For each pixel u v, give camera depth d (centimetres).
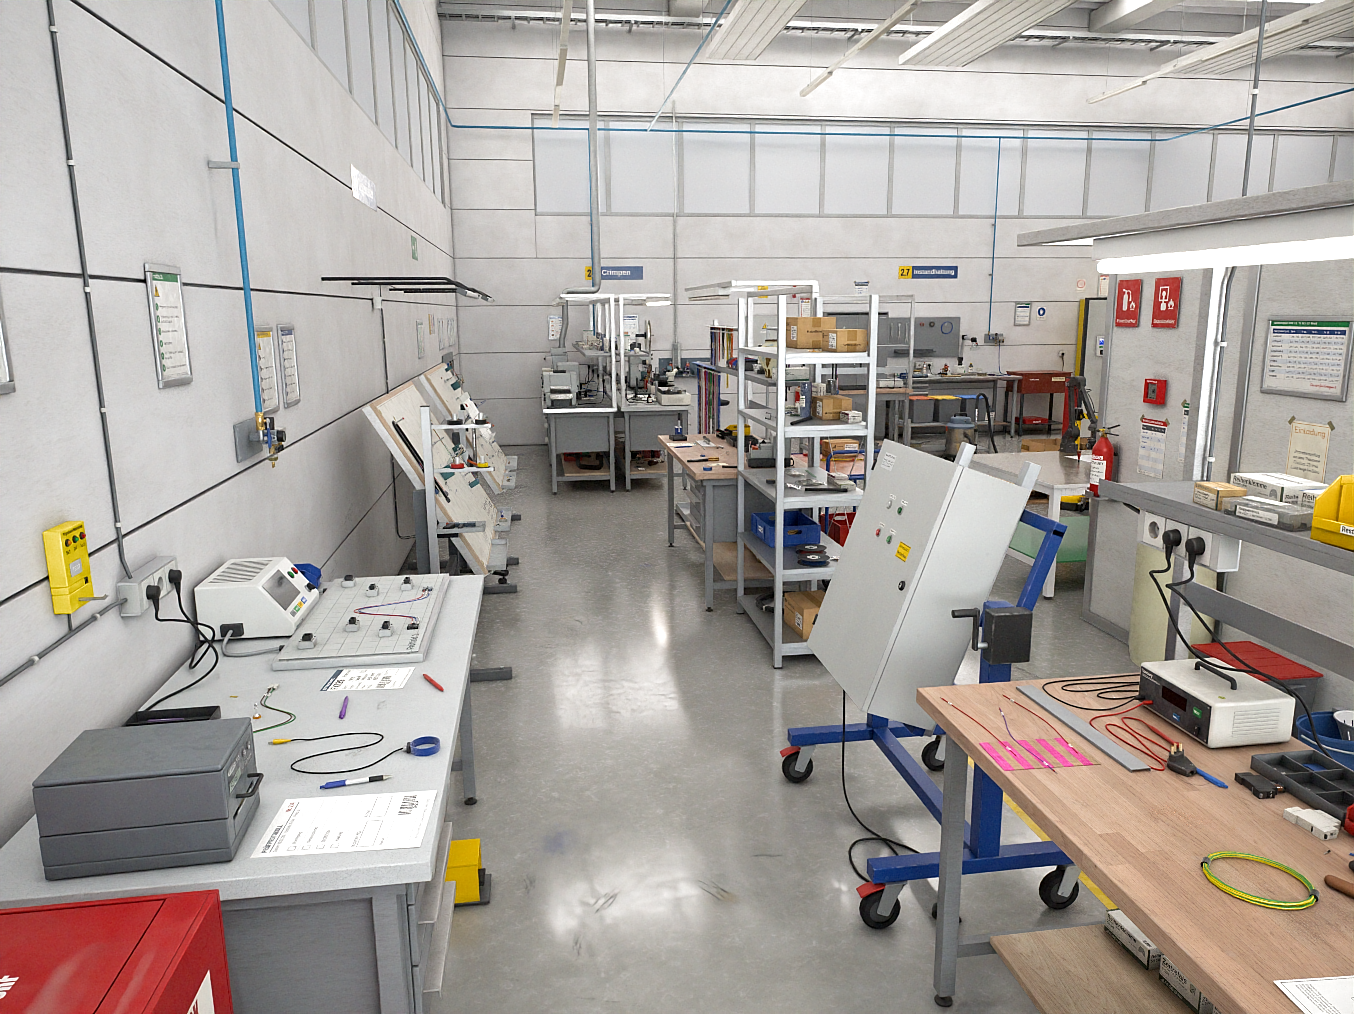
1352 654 192.9
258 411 326.8
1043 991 231.1
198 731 177.5
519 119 1250.4
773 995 258.9
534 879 312.8
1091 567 559.8
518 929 287.5
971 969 268.4
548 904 299.5
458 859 298.7
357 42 627.8
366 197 608.0
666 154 1292.1
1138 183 1401.7
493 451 779.6
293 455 402.9
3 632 182.3
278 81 402.5
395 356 708.8
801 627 503.7
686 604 604.6
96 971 134.8
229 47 337.1
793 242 1336.8
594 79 1157.5
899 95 1319.0
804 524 563.1
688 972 268.2
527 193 1270.1
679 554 729.0
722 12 766.8
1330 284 385.5
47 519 200.2
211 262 309.2
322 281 471.9
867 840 334.1
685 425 978.2
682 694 462.7
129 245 246.5
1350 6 1033.1
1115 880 160.6
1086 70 1351.8
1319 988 134.6
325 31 527.1
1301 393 400.9
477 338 1297.2
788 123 1306.7
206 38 312.9
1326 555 165.8
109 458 228.6
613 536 789.2
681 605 602.6
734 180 1312.6
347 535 508.3
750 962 272.1
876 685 289.1
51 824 160.7
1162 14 1352.5
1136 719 222.3
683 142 1292.4
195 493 286.7
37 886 161.5
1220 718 205.4
